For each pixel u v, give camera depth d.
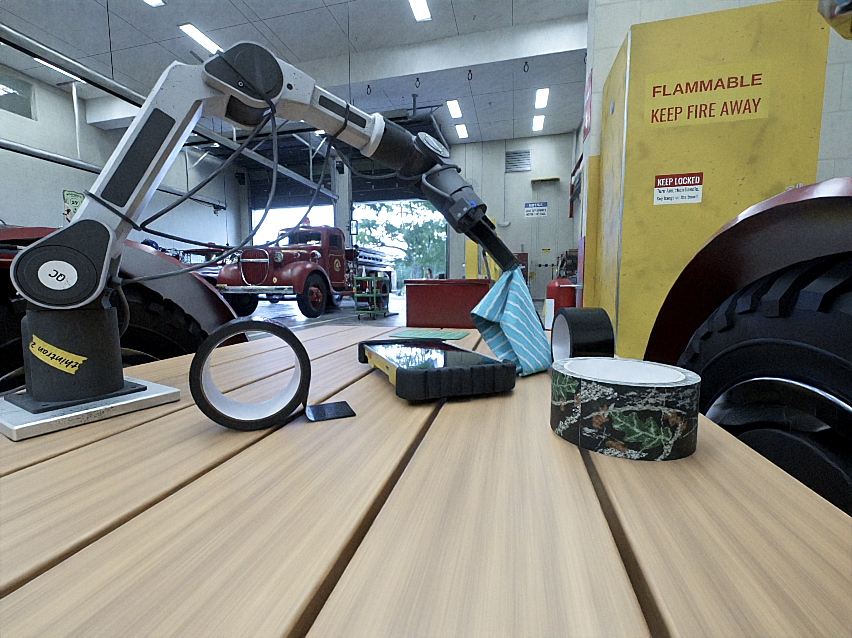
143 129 0.377
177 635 0.134
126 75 10.100
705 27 1.356
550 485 0.233
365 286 10.747
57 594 0.152
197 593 0.152
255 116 0.455
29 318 0.349
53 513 0.206
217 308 0.906
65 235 0.337
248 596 0.150
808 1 1.278
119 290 0.393
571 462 0.262
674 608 0.144
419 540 0.183
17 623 0.139
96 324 0.368
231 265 7.683
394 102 11.667
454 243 15.510
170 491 0.233
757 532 0.188
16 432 0.301
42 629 0.136
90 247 0.347
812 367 0.353
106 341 0.377
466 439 0.303
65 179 10.948
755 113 1.342
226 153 15.435
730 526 0.192
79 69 5.895
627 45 1.457
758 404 0.459
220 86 0.400
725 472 0.247
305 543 0.181
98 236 0.350
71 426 0.331
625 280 1.498
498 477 0.242
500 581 0.157
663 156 1.426
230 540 0.184
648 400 0.260
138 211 0.395
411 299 1.170
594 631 0.134
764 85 1.329
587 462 0.287
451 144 15.168
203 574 0.162
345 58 9.252
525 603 0.146
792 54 1.301
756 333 0.427
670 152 1.419
